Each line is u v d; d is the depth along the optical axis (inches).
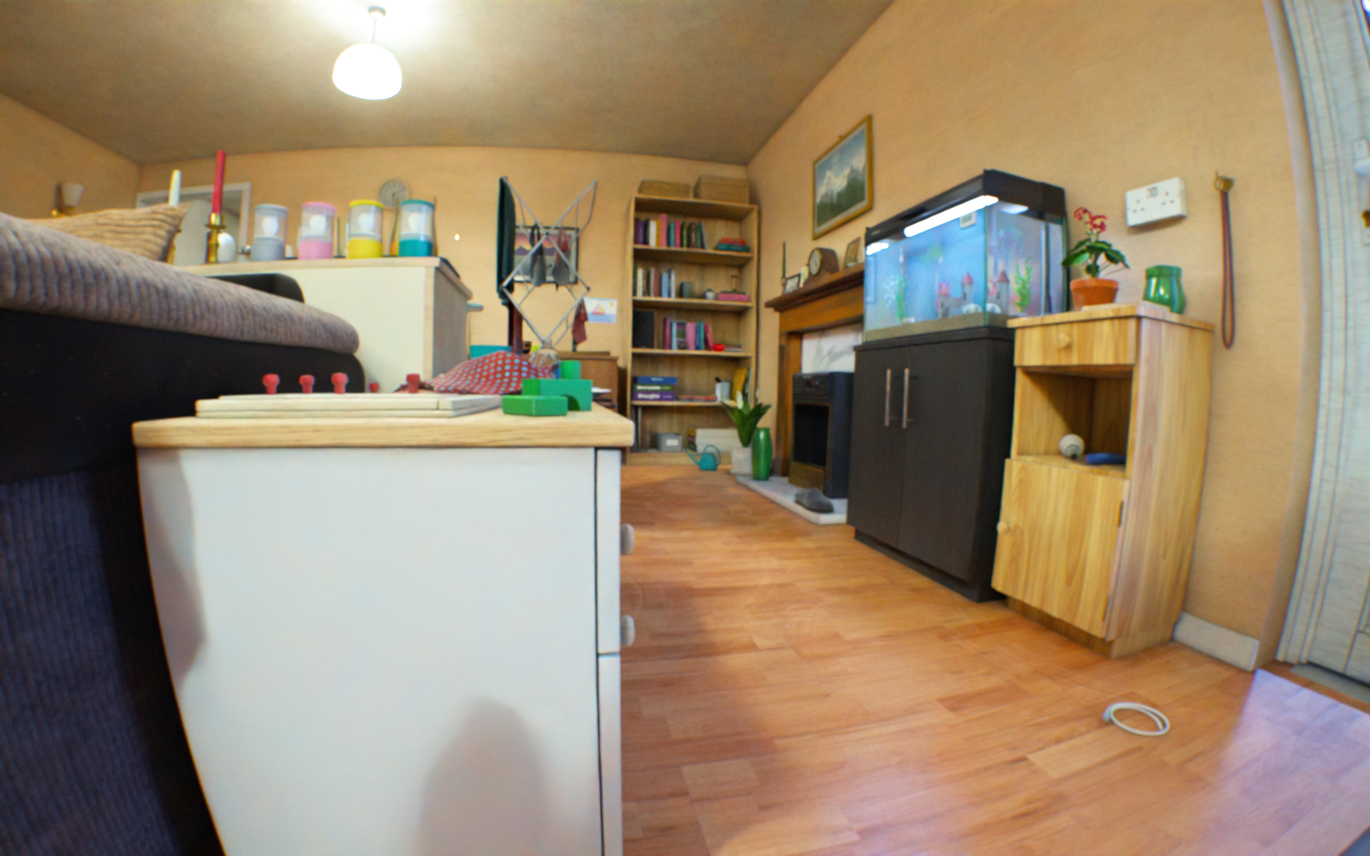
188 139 113.18
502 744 16.84
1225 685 30.94
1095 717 30.14
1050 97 51.02
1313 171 28.33
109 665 13.95
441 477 15.57
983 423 49.21
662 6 84.08
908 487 61.42
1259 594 32.28
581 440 16.06
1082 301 44.39
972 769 26.80
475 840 17.05
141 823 13.87
